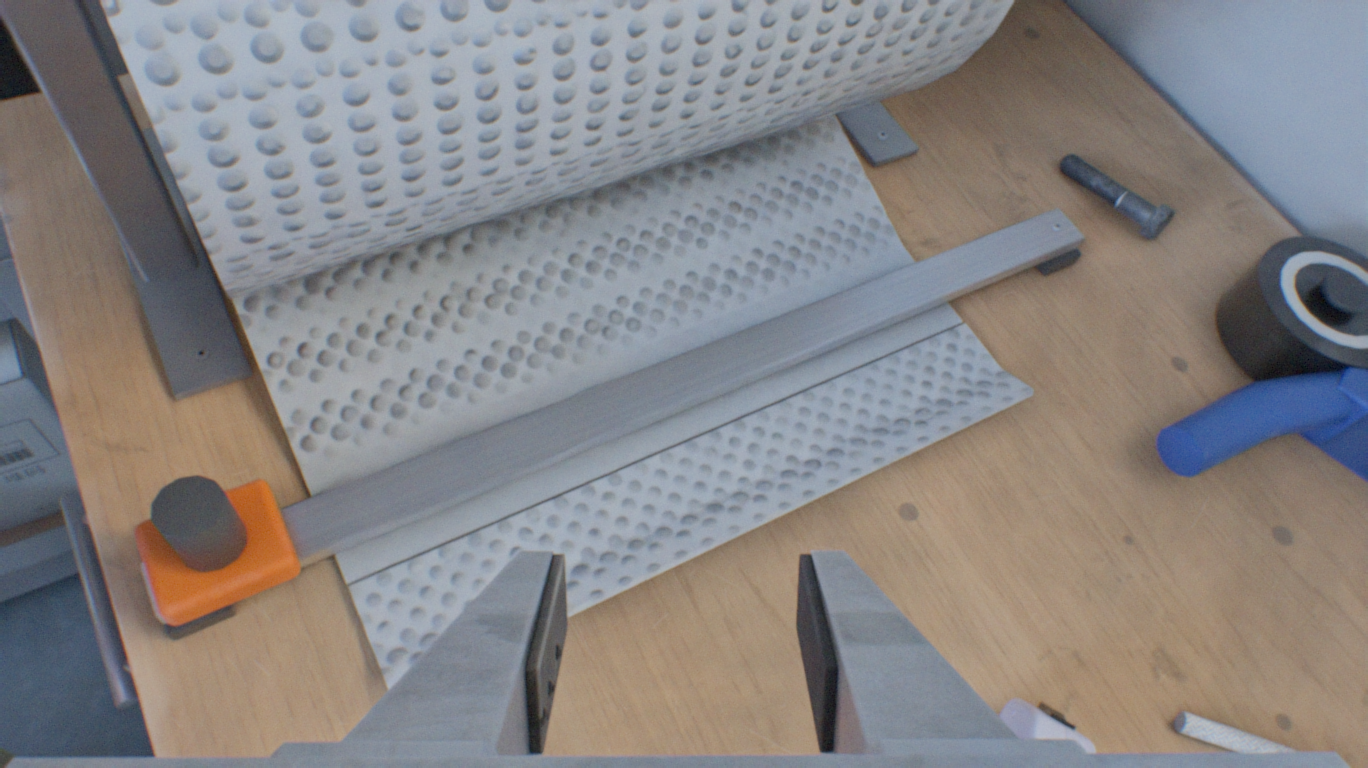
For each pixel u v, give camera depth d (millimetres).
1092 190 717
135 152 490
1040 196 716
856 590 153
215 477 513
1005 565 553
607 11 378
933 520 562
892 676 130
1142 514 584
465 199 464
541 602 152
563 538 517
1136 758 90
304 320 539
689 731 480
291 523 481
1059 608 544
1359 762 522
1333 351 606
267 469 519
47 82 440
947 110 751
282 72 330
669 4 391
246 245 382
